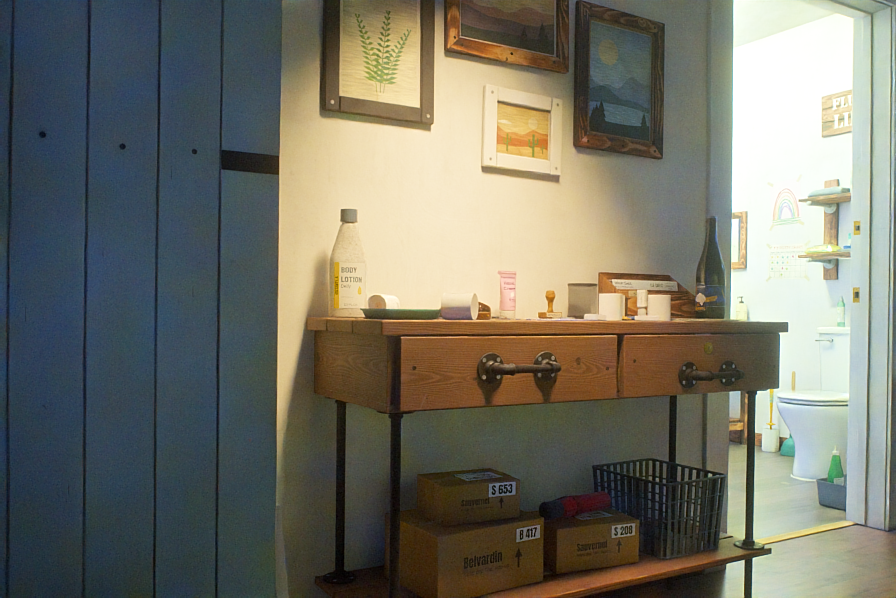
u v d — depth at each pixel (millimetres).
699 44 2523
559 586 1816
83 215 1181
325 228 1894
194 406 1266
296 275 1859
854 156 3185
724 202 2565
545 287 2223
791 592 2372
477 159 2107
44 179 1155
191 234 1262
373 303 1876
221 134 1285
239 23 1296
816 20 4666
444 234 2058
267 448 1326
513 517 1835
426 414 2036
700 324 1946
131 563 1219
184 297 1257
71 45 1171
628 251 2378
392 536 1593
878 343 3092
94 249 1189
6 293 1132
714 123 2539
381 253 1968
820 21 4643
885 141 3073
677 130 2477
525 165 2162
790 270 4810
